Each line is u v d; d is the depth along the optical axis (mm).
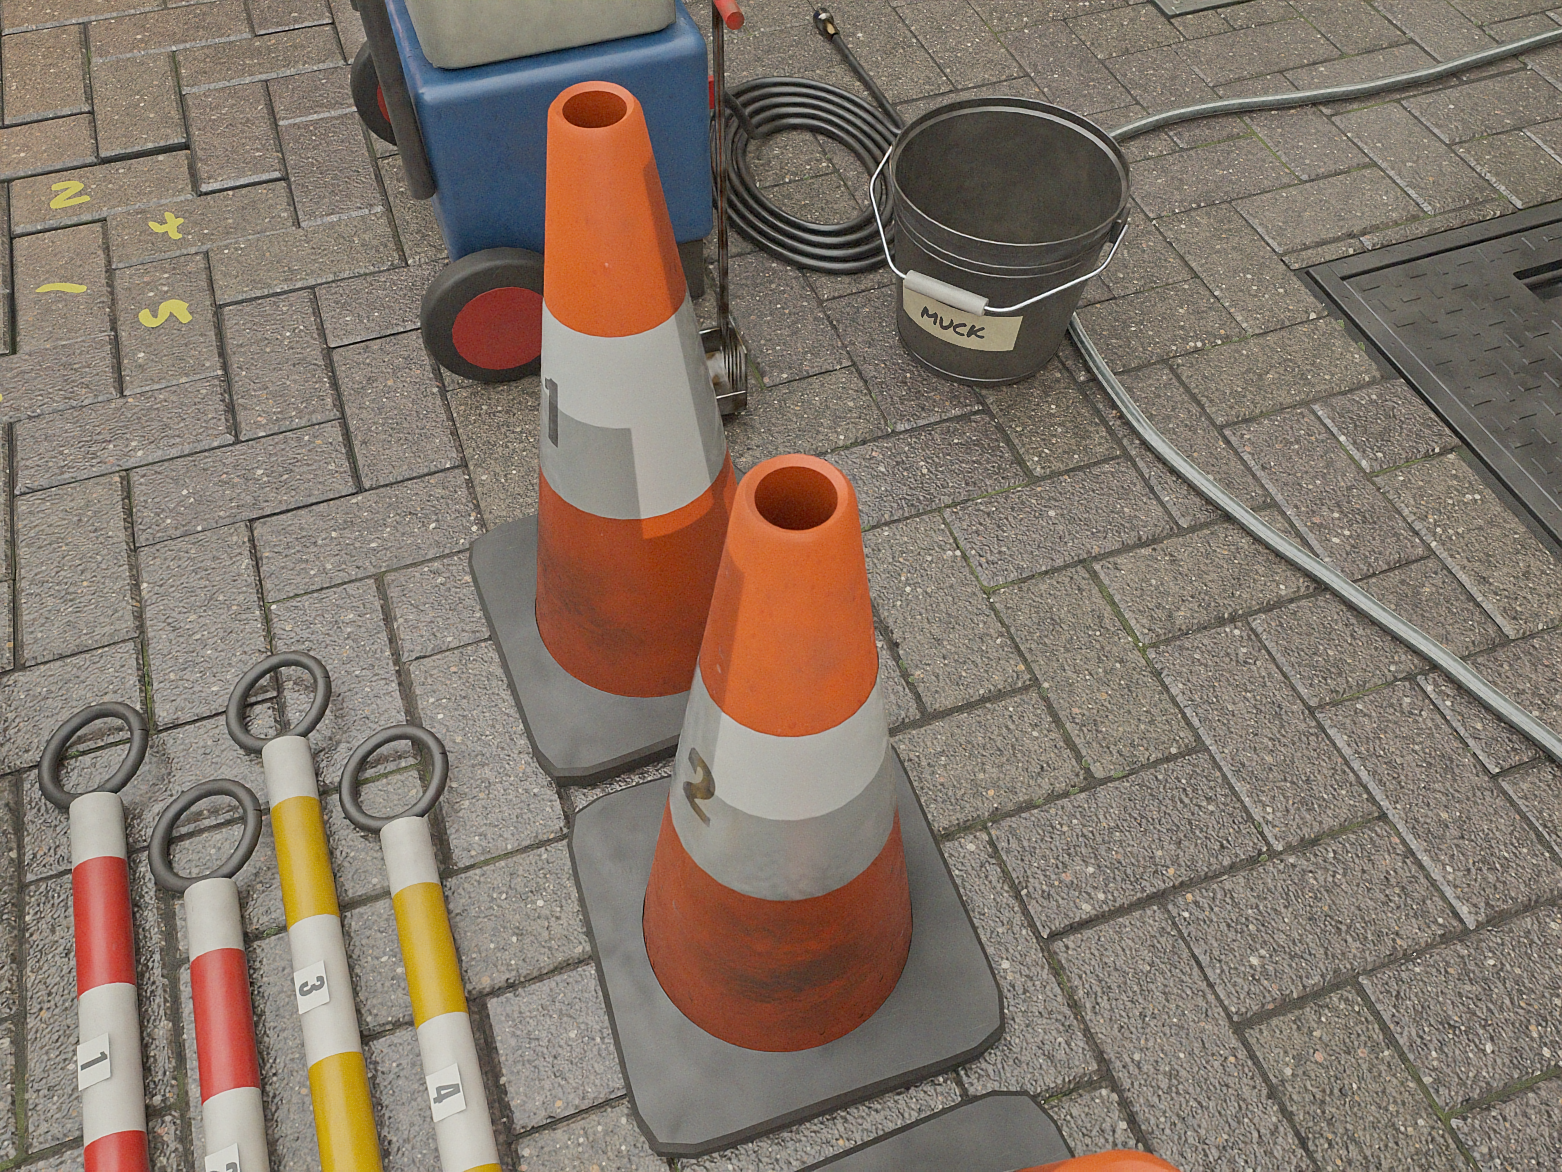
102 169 1471
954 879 939
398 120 1053
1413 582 1128
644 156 709
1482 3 1697
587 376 798
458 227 1154
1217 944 932
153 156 1487
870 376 1276
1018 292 1144
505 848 971
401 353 1287
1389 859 973
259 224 1411
